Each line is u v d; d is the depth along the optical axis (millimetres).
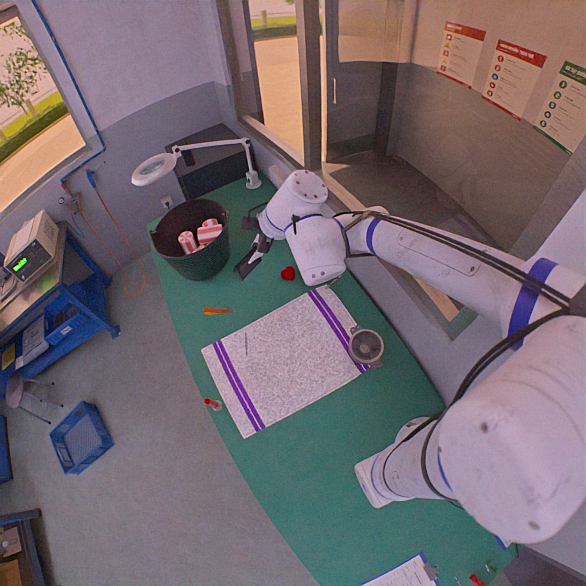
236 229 1320
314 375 959
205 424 1667
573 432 75
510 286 247
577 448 70
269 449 842
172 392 1780
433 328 804
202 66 1309
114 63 953
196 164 1377
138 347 1960
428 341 861
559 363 109
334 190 1057
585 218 221
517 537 79
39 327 1784
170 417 1690
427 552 569
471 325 623
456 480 154
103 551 1072
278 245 1252
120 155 1540
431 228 422
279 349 1014
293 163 1223
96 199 1681
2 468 1186
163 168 955
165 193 2055
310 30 556
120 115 1288
